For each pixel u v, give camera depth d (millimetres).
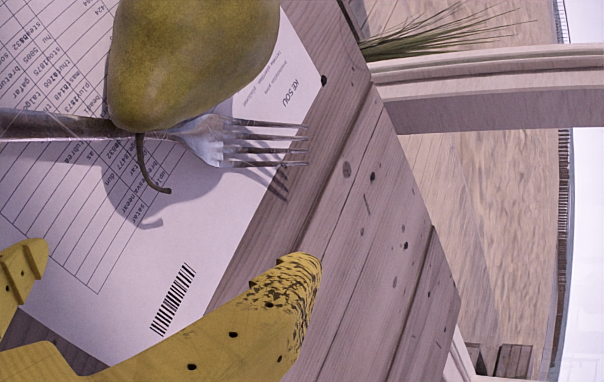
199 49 138
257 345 72
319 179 287
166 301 185
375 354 360
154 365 65
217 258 212
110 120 153
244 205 228
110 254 163
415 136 2553
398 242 395
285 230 257
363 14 2033
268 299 82
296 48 266
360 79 335
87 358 150
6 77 124
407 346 417
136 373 63
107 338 159
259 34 151
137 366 64
